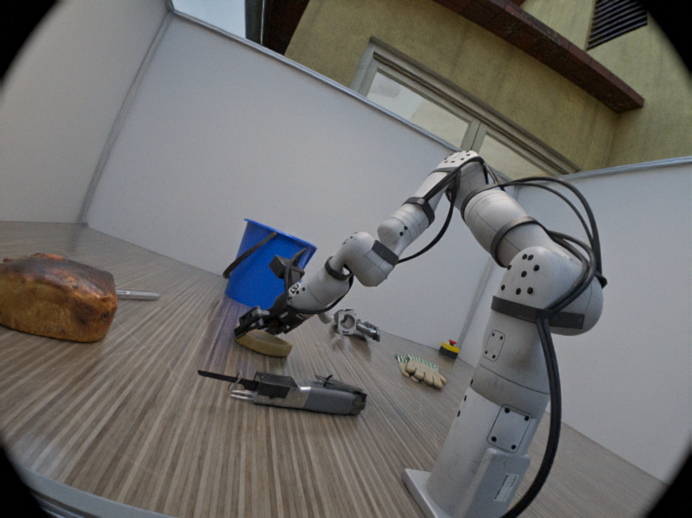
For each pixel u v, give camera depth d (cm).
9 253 63.5
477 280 180.3
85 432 29.1
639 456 83.6
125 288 77.0
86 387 35.8
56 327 42.0
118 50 108.4
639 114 199.5
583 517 46.6
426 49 175.2
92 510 22.9
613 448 92.0
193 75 136.6
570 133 205.9
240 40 138.1
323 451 43.7
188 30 134.0
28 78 71.4
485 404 37.2
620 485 65.0
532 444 76.6
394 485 41.5
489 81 186.9
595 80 192.6
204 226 143.7
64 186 110.9
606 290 114.6
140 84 131.6
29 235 83.1
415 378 97.9
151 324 62.8
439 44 176.9
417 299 172.3
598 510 50.2
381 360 106.8
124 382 40.4
